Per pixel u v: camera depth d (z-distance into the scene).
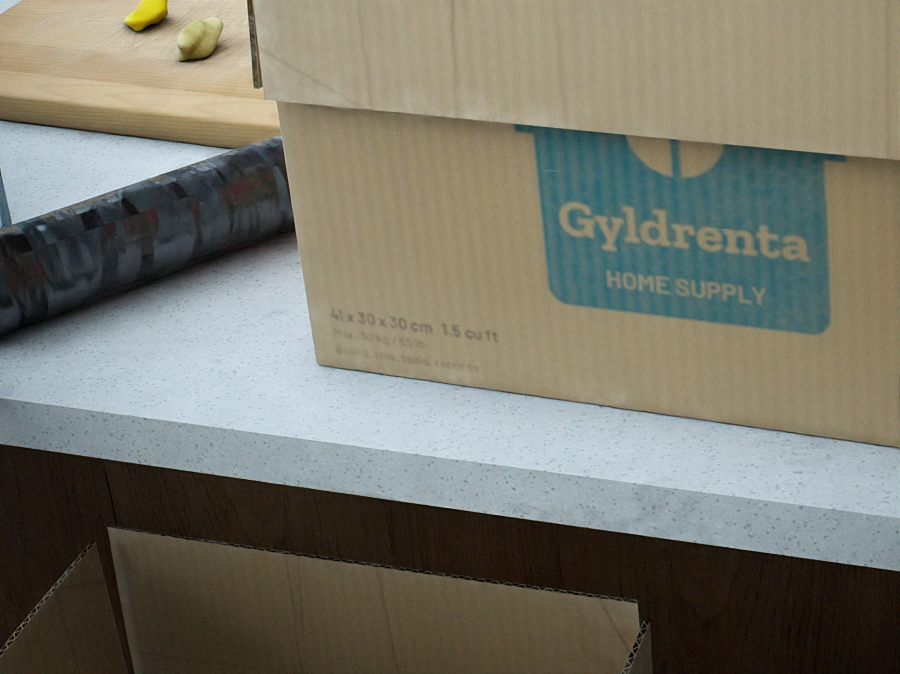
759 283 0.982
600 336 1.028
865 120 0.914
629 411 1.042
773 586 1.347
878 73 0.904
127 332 1.151
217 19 1.452
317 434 1.045
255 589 1.171
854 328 0.974
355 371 1.096
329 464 1.044
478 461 1.013
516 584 1.114
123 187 1.191
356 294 1.073
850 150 0.921
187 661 1.210
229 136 1.347
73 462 1.506
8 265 1.131
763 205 0.964
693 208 0.978
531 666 1.131
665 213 0.984
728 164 0.961
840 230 0.955
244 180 1.199
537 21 0.956
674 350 1.016
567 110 0.966
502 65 0.971
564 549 1.391
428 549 1.430
